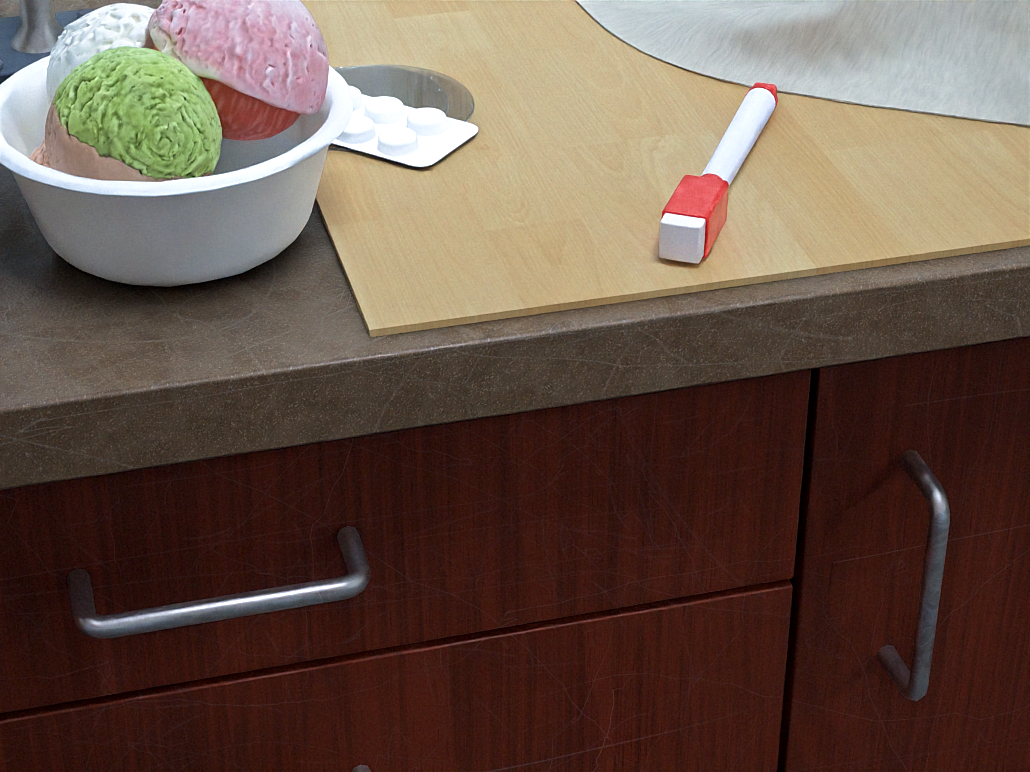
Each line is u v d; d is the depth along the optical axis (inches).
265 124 29.34
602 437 30.98
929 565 32.21
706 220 29.55
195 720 31.79
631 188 31.73
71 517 29.36
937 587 32.42
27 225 31.07
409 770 33.42
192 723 31.81
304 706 32.19
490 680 32.87
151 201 27.98
